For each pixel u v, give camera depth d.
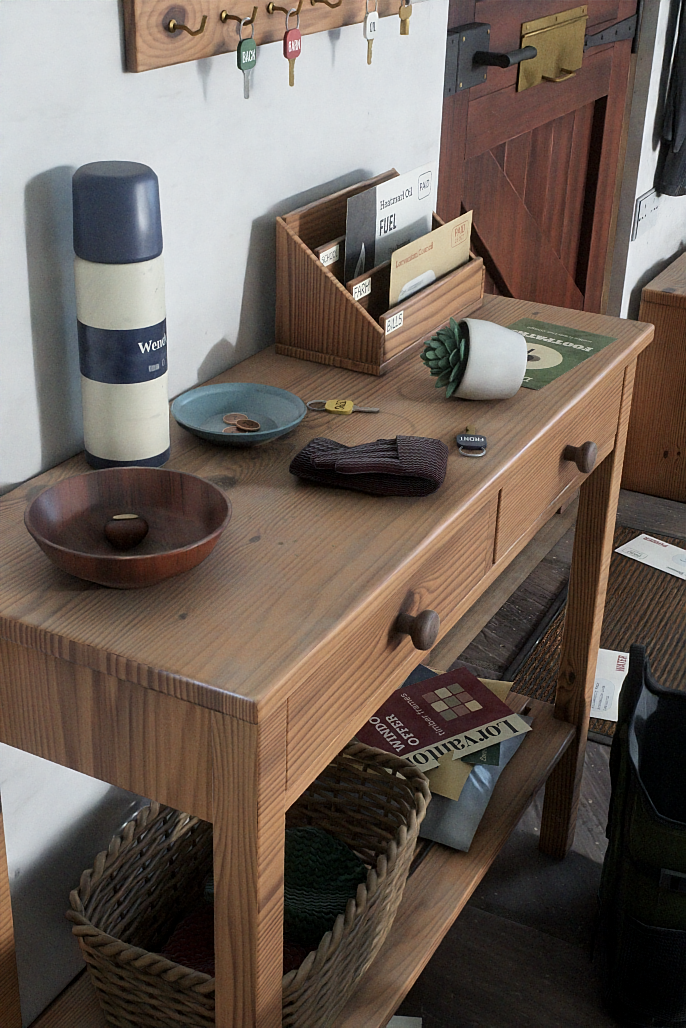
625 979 1.701
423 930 1.550
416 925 1.557
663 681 2.436
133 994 1.326
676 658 2.505
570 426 1.522
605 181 2.712
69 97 1.188
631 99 2.736
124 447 1.250
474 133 2.073
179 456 1.306
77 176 1.163
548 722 1.915
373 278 1.533
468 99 2.025
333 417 1.402
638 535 2.935
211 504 1.126
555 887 1.968
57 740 1.110
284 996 1.258
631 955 1.686
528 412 1.431
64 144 1.197
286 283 1.518
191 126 1.360
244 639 1.021
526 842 2.051
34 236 1.189
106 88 1.230
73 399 1.292
